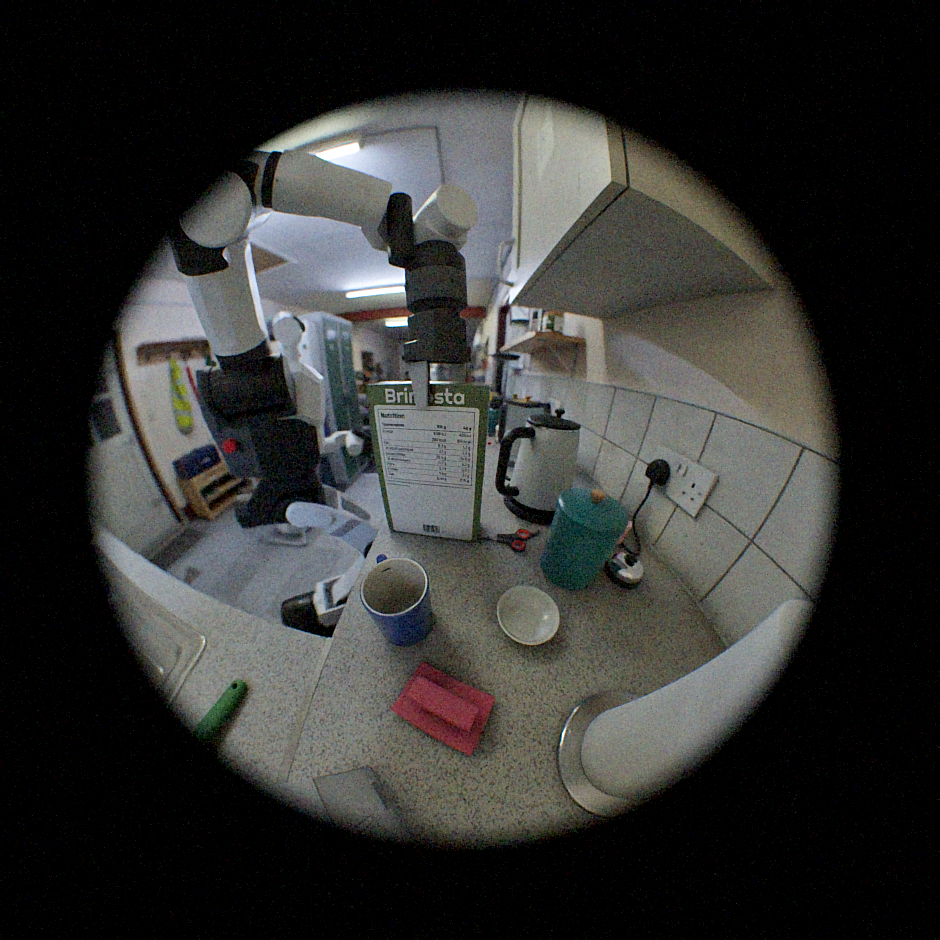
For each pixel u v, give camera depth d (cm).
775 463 13.9
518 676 19.6
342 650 20.9
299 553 135.0
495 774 10.4
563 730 13.2
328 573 123.9
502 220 113.7
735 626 15.6
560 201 17.2
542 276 32.6
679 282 20.3
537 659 21.3
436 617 26.7
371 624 24.8
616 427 51.2
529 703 16.7
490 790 9.0
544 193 21.8
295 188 9.3
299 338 41.5
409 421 30.6
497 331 246.7
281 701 13.5
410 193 84.1
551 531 31.7
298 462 47.5
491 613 27.4
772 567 12.7
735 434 20.2
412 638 21.7
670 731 5.1
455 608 28.1
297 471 48.9
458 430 30.4
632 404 44.6
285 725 11.4
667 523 34.0
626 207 11.0
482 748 12.8
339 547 145.8
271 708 12.4
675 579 29.1
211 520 146.4
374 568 23.2
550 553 31.5
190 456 125.2
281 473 46.6
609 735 9.3
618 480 50.5
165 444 111.3
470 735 13.4
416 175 68.8
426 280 21.2
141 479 92.7
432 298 22.6
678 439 31.9
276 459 43.8
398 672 19.7
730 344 18.9
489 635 24.5
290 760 8.3
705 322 22.4
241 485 197.1
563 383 82.1
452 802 8.0
